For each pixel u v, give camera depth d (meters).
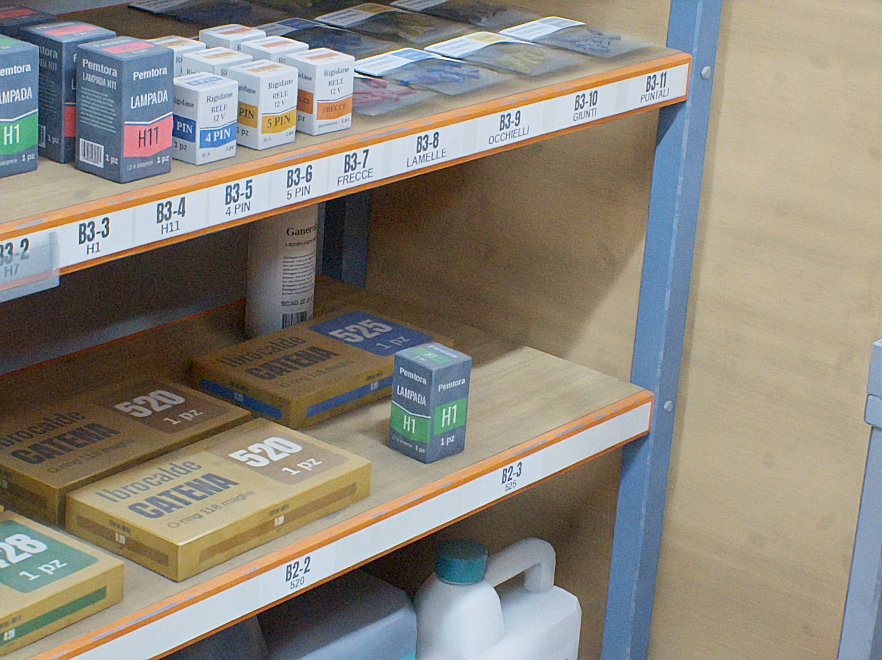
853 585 1.615
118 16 2.111
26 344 2.266
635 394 2.242
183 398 2.064
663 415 2.273
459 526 2.589
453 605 2.206
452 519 2.037
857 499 2.238
